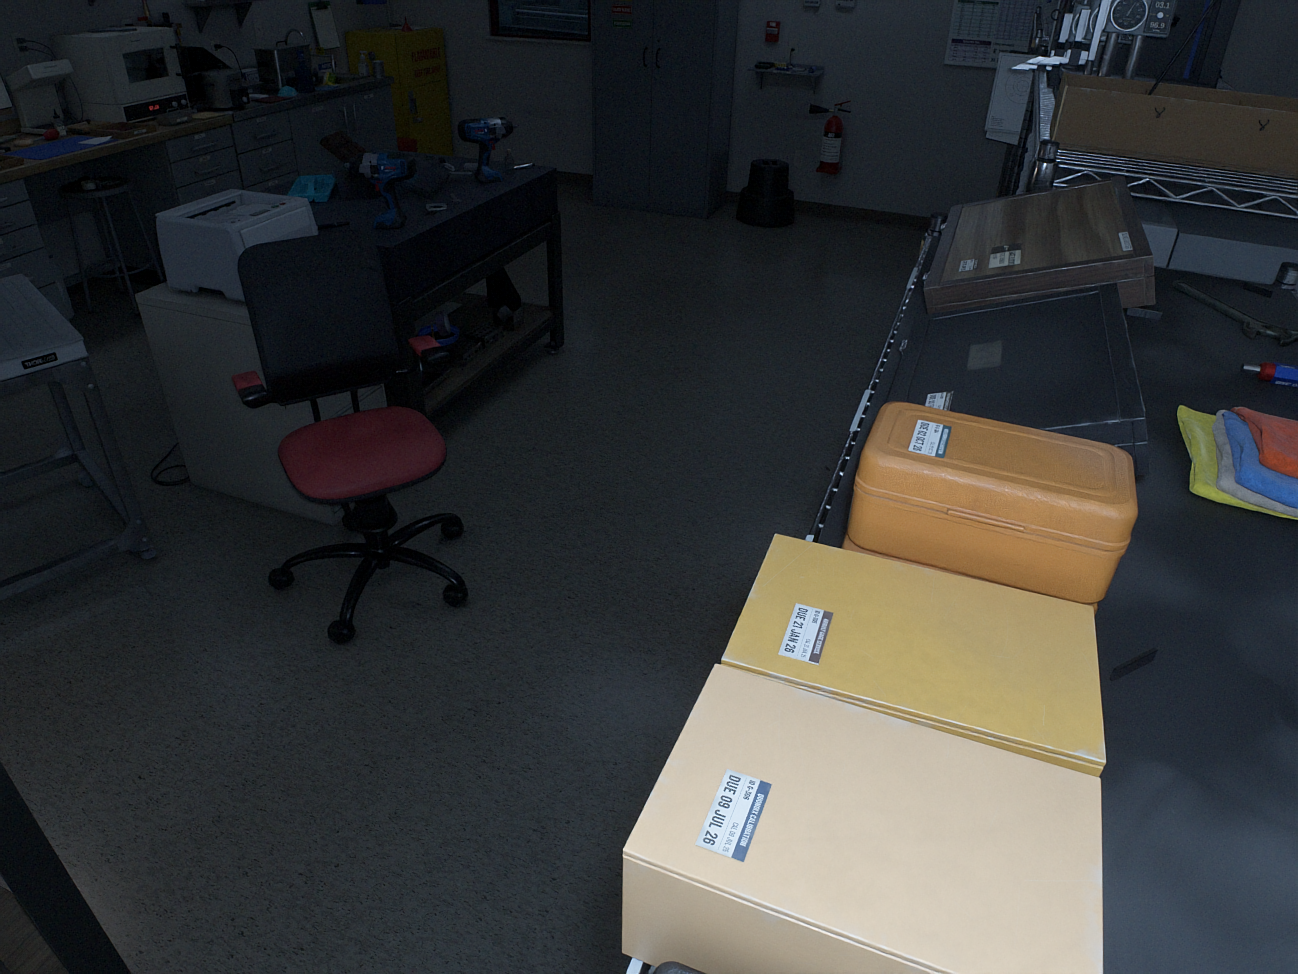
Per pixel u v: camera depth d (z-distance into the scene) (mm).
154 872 1886
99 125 4289
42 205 4503
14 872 1213
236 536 2941
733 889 290
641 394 3885
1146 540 582
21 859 1220
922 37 5506
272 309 2430
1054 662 382
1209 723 444
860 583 427
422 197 3346
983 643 392
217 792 2072
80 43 4230
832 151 5924
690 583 2786
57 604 2624
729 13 5669
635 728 2279
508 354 3753
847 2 5542
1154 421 727
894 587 425
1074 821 314
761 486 3273
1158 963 337
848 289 5072
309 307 2479
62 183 4580
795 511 3138
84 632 2524
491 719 2294
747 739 345
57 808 2013
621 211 6336
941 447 445
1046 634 398
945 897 288
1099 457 442
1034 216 978
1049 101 1662
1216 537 586
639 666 2471
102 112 4404
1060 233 896
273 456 2939
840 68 5784
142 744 2185
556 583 2772
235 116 4701
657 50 5700
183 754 2164
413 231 2977
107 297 4778
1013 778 330
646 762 2187
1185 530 592
